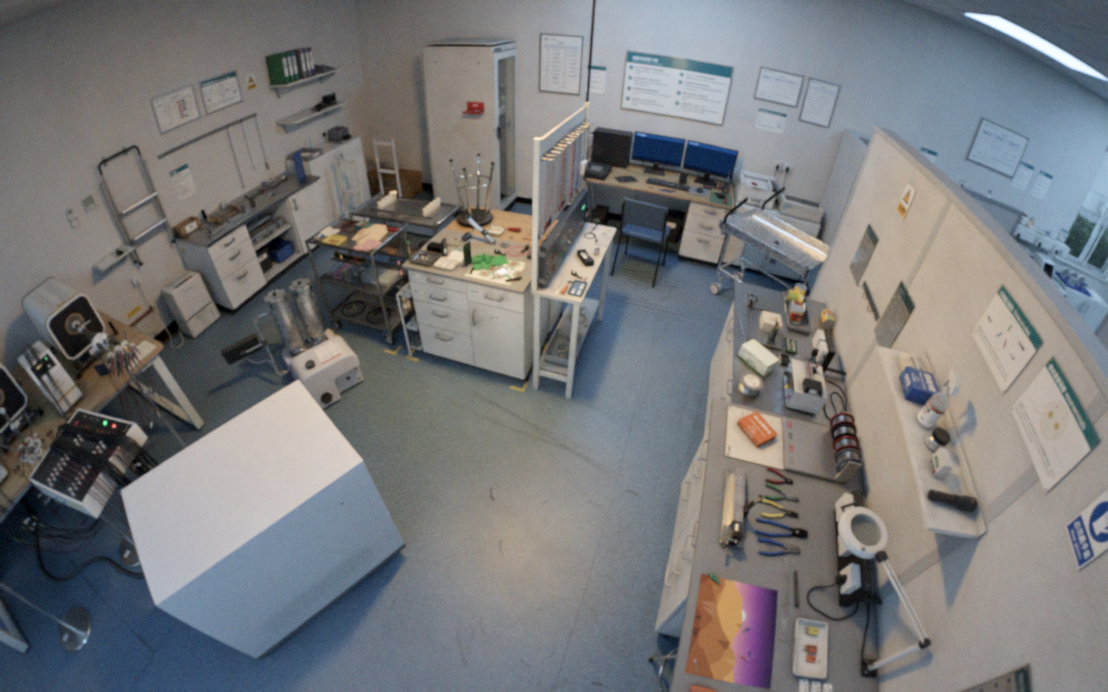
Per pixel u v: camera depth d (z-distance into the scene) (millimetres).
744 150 4358
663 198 4943
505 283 2694
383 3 4414
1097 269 3362
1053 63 2295
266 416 1783
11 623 1333
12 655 1219
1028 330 914
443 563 2244
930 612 1009
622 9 3850
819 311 2683
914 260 1677
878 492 1574
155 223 3105
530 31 4249
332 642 1857
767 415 2010
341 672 1752
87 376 2035
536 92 4671
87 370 2072
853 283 2342
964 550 968
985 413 1051
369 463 2690
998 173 3383
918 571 1147
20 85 1596
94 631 1563
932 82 3202
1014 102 2904
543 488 2632
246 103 3649
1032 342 890
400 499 2518
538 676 1830
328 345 2969
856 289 2285
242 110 3635
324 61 4415
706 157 4355
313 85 4397
